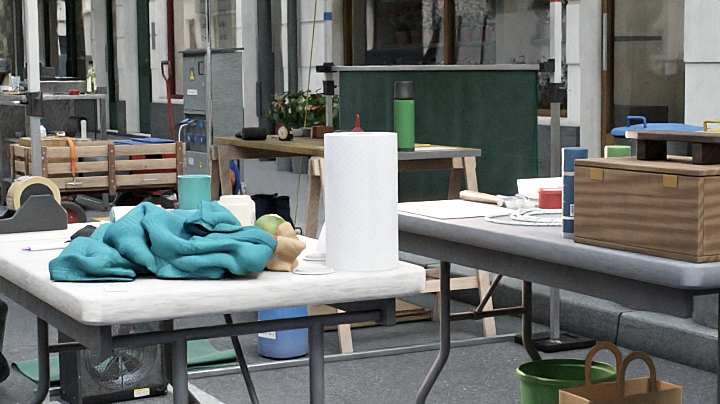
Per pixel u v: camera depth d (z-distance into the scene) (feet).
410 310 18.390
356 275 7.334
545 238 8.797
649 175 7.928
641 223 8.013
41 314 7.978
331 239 7.534
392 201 7.520
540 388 10.827
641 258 7.903
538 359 11.515
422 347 16.500
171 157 28.488
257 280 7.180
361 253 7.453
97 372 14.176
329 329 17.771
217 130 31.600
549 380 10.745
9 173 34.912
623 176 8.130
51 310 7.762
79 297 6.742
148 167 27.983
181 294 6.871
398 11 43.090
